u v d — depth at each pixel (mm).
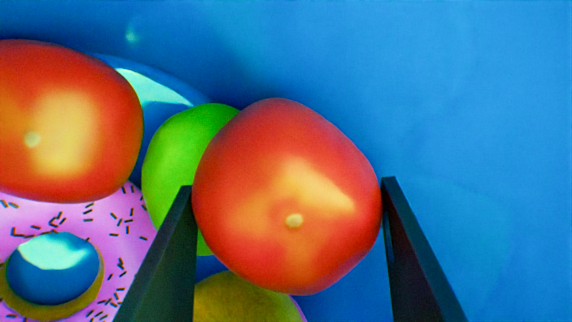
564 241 94
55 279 190
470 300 128
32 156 109
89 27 133
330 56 103
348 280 184
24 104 108
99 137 119
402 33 80
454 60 79
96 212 162
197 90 207
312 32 95
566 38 60
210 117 157
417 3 69
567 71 66
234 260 105
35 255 184
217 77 169
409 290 96
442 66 83
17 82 108
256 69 138
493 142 92
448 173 113
